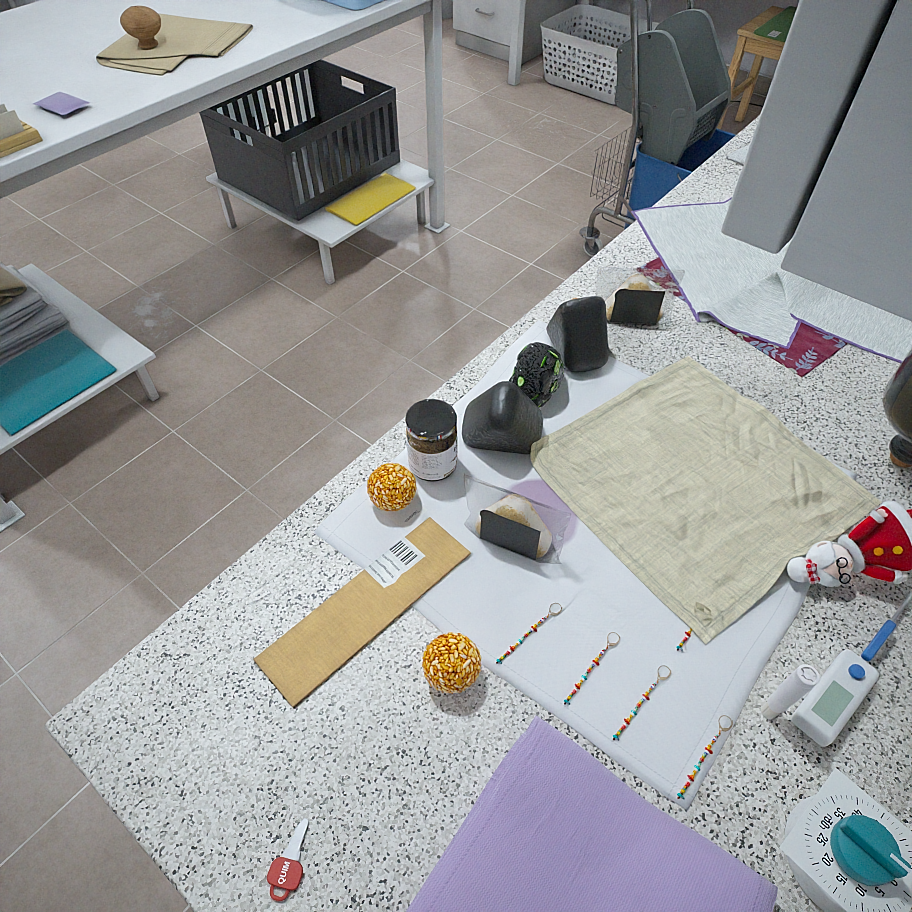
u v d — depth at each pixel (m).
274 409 1.993
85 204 2.676
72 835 1.301
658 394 0.781
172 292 2.333
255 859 0.493
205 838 0.502
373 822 0.508
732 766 0.533
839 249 0.178
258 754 0.538
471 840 0.473
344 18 1.768
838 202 0.172
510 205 2.673
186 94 1.515
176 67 1.579
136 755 0.538
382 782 0.526
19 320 1.840
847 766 0.533
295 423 1.959
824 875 0.464
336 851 0.496
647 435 0.744
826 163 0.168
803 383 0.796
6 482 1.826
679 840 0.477
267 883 0.484
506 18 3.360
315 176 2.210
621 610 0.615
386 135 2.367
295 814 0.512
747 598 0.618
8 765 1.380
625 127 3.074
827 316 0.865
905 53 0.145
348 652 0.587
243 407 1.998
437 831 0.505
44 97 1.482
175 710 0.560
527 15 3.328
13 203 2.681
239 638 0.599
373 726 0.552
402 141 2.993
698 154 2.292
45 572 1.656
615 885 0.460
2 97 1.482
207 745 0.543
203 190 2.741
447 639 0.553
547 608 0.616
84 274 2.396
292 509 1.772
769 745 0.543
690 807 0.515
